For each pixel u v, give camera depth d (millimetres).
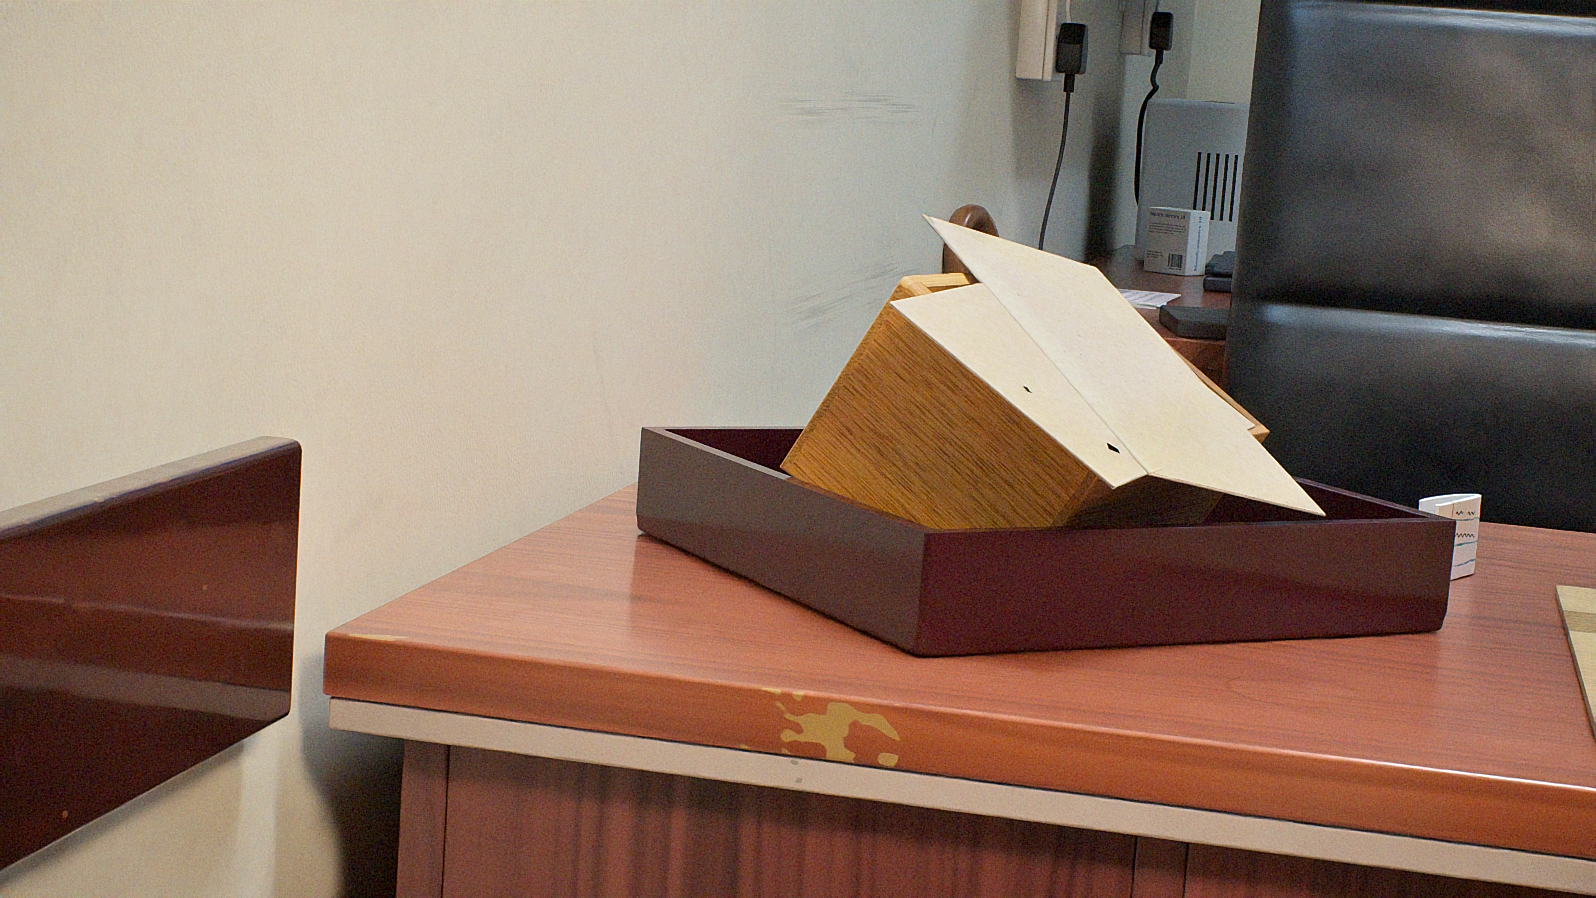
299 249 948
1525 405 2050
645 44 1343
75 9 774
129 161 816
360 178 997
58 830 777
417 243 1061
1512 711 976
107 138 800
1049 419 990
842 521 1039
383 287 1030
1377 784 888
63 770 776
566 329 1263
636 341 1382
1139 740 904
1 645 733
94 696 790
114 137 805
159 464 857
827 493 1057
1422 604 1102
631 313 1368
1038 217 2845
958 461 1048
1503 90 2053
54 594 760
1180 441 1050
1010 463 1035
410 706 966
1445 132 2063
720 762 941
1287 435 2093
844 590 1038
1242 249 2123
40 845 767
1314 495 1174
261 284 920
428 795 988
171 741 845
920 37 2074
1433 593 1103
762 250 1634
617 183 1320
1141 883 931
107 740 801
